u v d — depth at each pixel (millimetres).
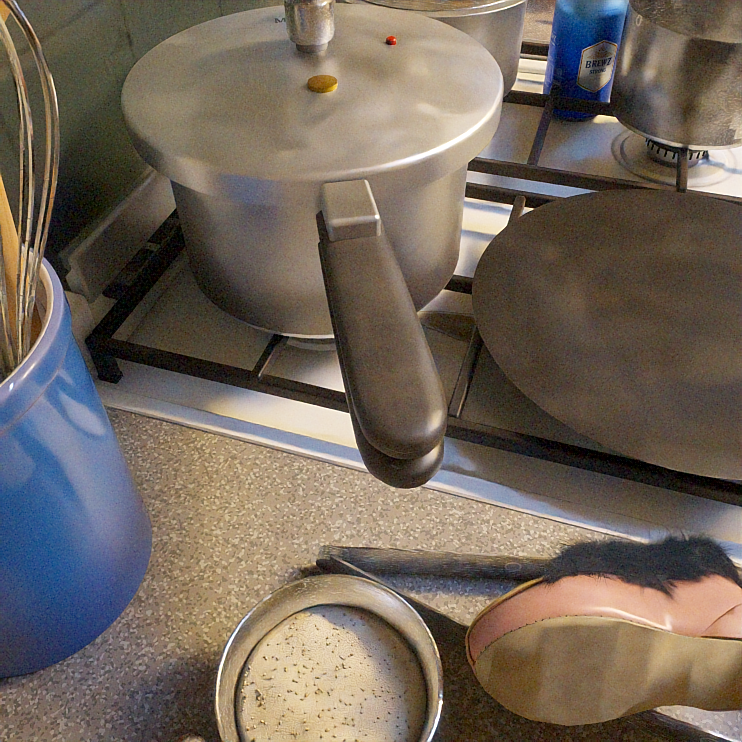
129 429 431
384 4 587
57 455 272
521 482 433
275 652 315
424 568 361
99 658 337
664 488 397
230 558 372
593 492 428
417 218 413
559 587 279
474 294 470
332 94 381
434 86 397
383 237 337
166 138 374
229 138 367
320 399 434
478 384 487
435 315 534
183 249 581
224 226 408
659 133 612
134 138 393
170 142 372
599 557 295
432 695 294
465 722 317
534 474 437
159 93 401
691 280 491
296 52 411
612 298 479
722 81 563
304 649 315
